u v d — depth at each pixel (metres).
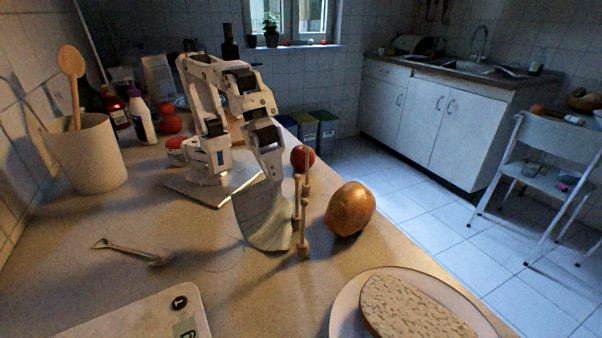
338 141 2.913
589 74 1.626
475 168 1.844
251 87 0.372
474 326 0.305
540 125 1.291
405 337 0.263
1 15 0.530
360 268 0.391
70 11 0.996
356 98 2.800
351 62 2.560
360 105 2.834
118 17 1.634
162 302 0.320
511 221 1.823
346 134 2.981
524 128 1.368
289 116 2.452
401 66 2.225
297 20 2.228
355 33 2.431
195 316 0.306
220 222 0.470
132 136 0.781
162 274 0.375
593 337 1.159
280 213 0.452
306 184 0.532
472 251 1.584
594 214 1.751
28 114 0.546
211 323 0.317
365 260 0.404
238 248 0.420
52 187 0.551
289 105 2.478
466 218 1.843
